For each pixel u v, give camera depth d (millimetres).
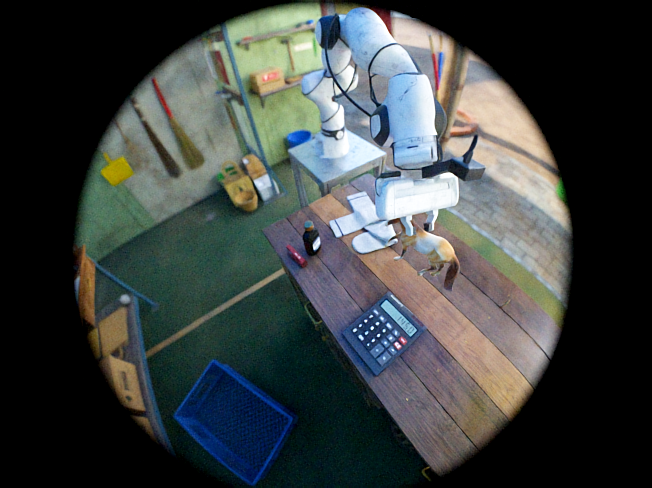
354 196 939
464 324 597
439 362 550
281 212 2197
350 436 1118
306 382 1308
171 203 2277
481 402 479
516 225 1807
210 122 1990
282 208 2229
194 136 1989
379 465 1017
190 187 2294
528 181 2128
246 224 2151
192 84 1683
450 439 444
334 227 849
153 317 1660
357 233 830
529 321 571
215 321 1596
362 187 980
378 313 626
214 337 1526
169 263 1972
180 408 1116
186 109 1793
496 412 457
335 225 854
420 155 357
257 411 1230
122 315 1352
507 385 488
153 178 2004
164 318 1647
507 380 495
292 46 1906
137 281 1890
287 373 1348
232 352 1454
